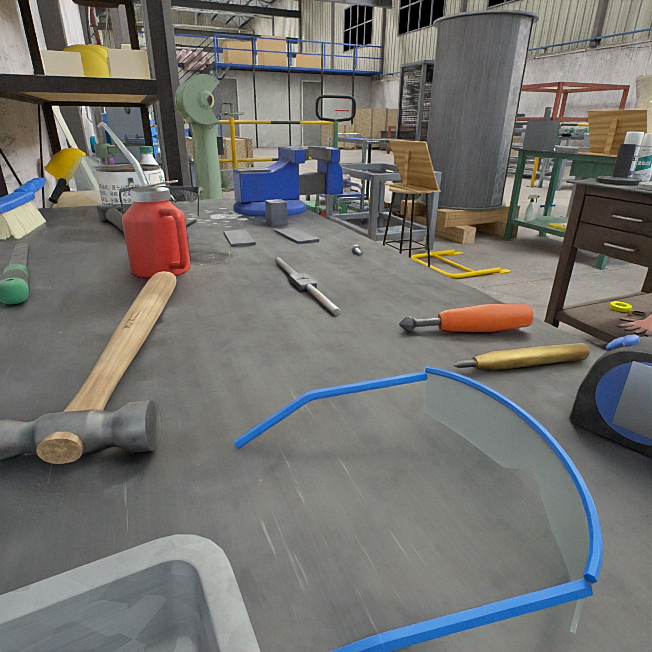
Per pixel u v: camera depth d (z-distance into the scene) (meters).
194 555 0.161
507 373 0.367
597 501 0.243
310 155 1.078
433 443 0.286
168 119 1.112
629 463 0.271
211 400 0.329
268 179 0.981
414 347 0.408
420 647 0.175
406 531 0.224
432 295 0.532
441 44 3.799
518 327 0.433
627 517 0.233
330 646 0.175
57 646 0.150
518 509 0.238
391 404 0.325
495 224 4.349
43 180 0.955
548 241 4.173
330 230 0.847
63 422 0.261
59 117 2.108
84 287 0.549
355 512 0.235
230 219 0.935
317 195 4.648
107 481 0.254
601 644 0.176
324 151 0.999
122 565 0.157
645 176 1.900
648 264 1.726
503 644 0.176
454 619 0.151
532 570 0.205
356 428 0.300
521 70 3.741
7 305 0.494
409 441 0.288
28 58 1.875
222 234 0.810
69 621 0.150
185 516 0.232
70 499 0.242
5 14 1.571
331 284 0.565
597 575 0.157
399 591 0.196
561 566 0.207
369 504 0.240
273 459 0.272
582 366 0.378
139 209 0.554
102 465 0.266
